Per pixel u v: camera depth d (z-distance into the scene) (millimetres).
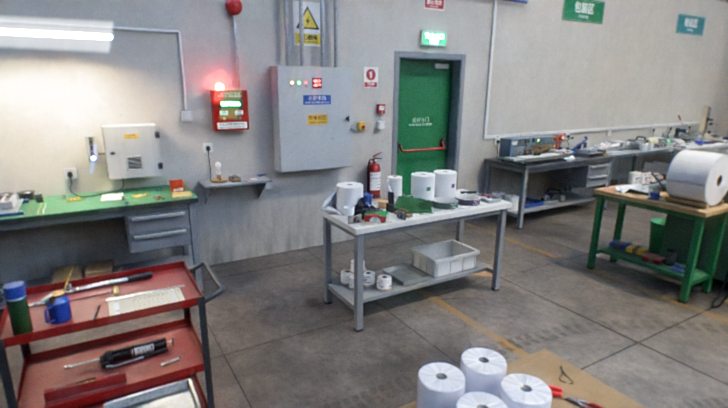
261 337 3283
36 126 3592
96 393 1885
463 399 1767
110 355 2121
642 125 7783
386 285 3594
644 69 7475
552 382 2217
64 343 3185
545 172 6831
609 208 6801
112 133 3673
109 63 3737
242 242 4681
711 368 2972
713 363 3026
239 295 3925
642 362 3029
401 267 4053
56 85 3594
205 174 4333
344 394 2692
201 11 3988
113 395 1921
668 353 3134
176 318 3535
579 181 6335
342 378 2837
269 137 4563
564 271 4493
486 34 5644
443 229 5750
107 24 3668
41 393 1934
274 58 4403
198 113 4173
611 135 7447
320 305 3762
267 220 4762
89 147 3756
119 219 4050
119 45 3742
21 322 1728
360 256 3216
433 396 1834
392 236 5470
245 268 4493
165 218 3653
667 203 3877
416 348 3165
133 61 3819
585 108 6949
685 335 3362
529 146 5880
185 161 4215
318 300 3848
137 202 3554
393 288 3667
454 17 5344
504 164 5815
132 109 3899
